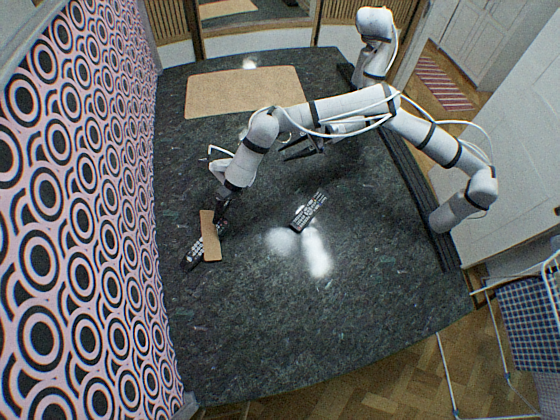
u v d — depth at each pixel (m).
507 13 1.653
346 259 0.864
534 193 0.934
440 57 2.846
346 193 0.970
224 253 0.854
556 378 0.635
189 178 0.966
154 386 0.487
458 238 1.611
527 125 0.913
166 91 1.175
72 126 0.403
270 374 0.698
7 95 0.216
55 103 0.340
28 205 0.260
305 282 0.827
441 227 0.842
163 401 0.495
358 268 0.853
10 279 0.200
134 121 0.807
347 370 0.708
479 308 1.473
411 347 1.374
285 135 1.071
